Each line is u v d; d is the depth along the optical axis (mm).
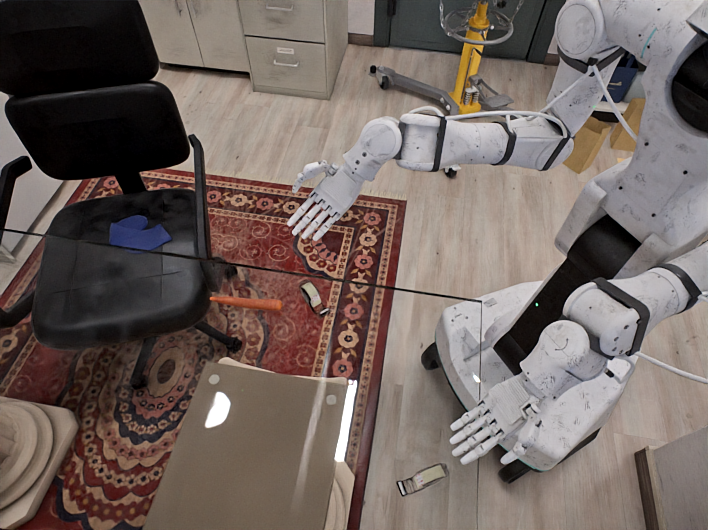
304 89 2736
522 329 1241
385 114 2708
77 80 1341
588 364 722
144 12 2622
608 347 699
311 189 2353
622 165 876
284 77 2694
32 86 1328
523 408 767
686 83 669
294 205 2291
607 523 1525
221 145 2541
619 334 687
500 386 802
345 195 938
